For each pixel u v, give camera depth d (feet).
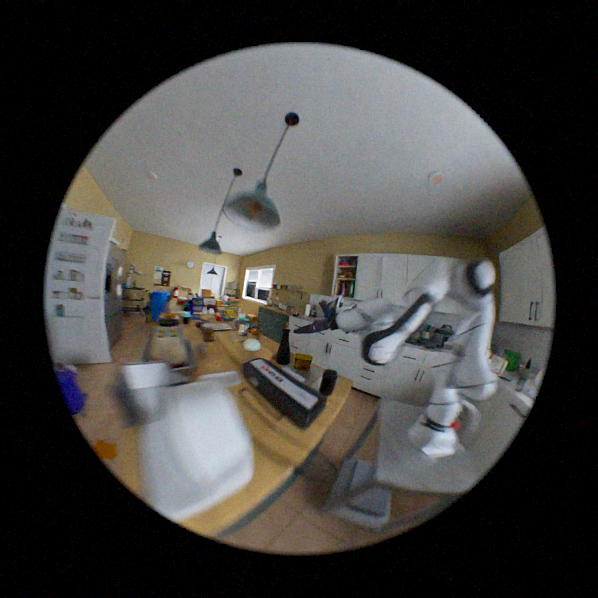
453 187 1.587
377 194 3.562
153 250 8.061
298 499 0.791
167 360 0.661
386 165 2.217
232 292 16.907
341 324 1.216
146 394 0.510
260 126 1.570
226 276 15.840
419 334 3.823
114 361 1.981
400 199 3.334
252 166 3.042
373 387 4.319
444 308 3.429
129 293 6.545
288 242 10.490
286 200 5.059
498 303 1.705
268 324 9.855
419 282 0.917
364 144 1.802
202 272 13.107
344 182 3.465
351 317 1.176
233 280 16.774
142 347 3.927
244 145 2.136
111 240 3.075
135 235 6.070
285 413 1.041
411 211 3.668
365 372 4.640
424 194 2.552
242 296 16.045
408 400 3.243
